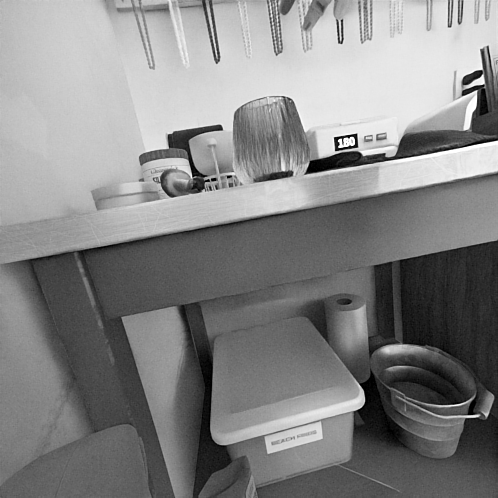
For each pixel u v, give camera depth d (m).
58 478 0.056
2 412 0.186
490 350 0.576
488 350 0.581
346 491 0.446
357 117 0.732
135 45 0.637
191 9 0.635
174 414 0.523
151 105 0.666
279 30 0.604
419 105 0.745
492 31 0.728
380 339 0.835
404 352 0.579
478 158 0.222
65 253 0.213
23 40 0.290
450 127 0.574
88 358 0.234
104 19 0.577
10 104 0.250
